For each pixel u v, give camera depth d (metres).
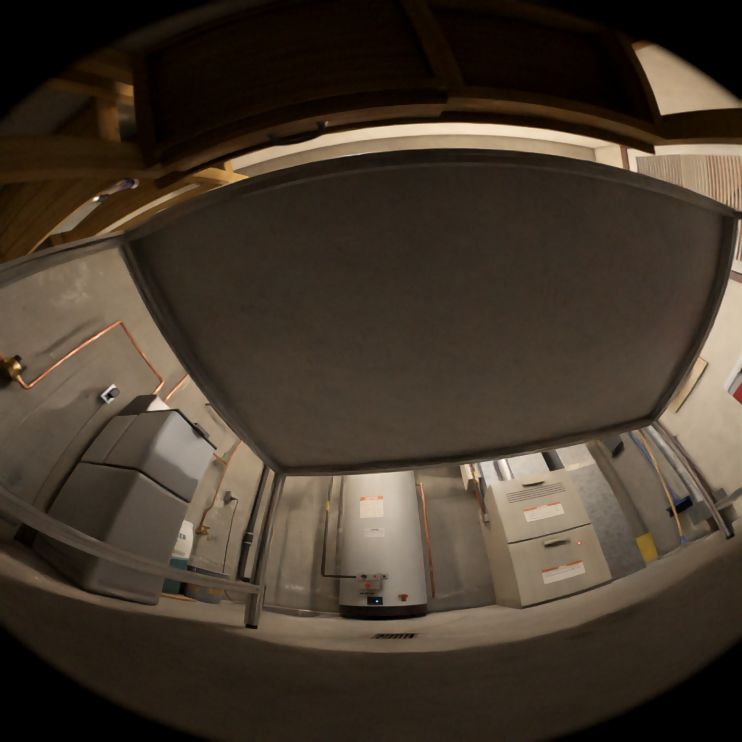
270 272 0.604
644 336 0.719
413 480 2.146
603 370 0.824
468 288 0.640
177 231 0.502
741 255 0.906
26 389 0.566
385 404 0.911
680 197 0.346
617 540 1.031
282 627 0.610
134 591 0.401
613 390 0.897
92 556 0.365
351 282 0.630
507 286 0.632
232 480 1.968
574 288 0.623
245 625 0.509
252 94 0.226
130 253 0.486
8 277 0.181
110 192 0.457
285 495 2.551
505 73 0.214
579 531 1.125
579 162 0.355
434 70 0.193
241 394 0.878
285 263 0.590
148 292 0.569
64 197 0.324
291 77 0.207
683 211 0.394
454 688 0.128
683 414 1.243
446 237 0.553
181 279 0.594
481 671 0.179
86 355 0.949
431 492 2.385
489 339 0.742
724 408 0.877
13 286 0.493
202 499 1.553
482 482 1.919
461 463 1.122
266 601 1.475
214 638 0.299
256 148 0.370
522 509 1.372
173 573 0.403
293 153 1.345
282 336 0.729
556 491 1.415
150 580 0.488
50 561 0.288
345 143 1.314
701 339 0.675
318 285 0.633
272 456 1.121
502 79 0.230
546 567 0.992
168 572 0.391
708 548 0.426
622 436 1.978
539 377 0.841
